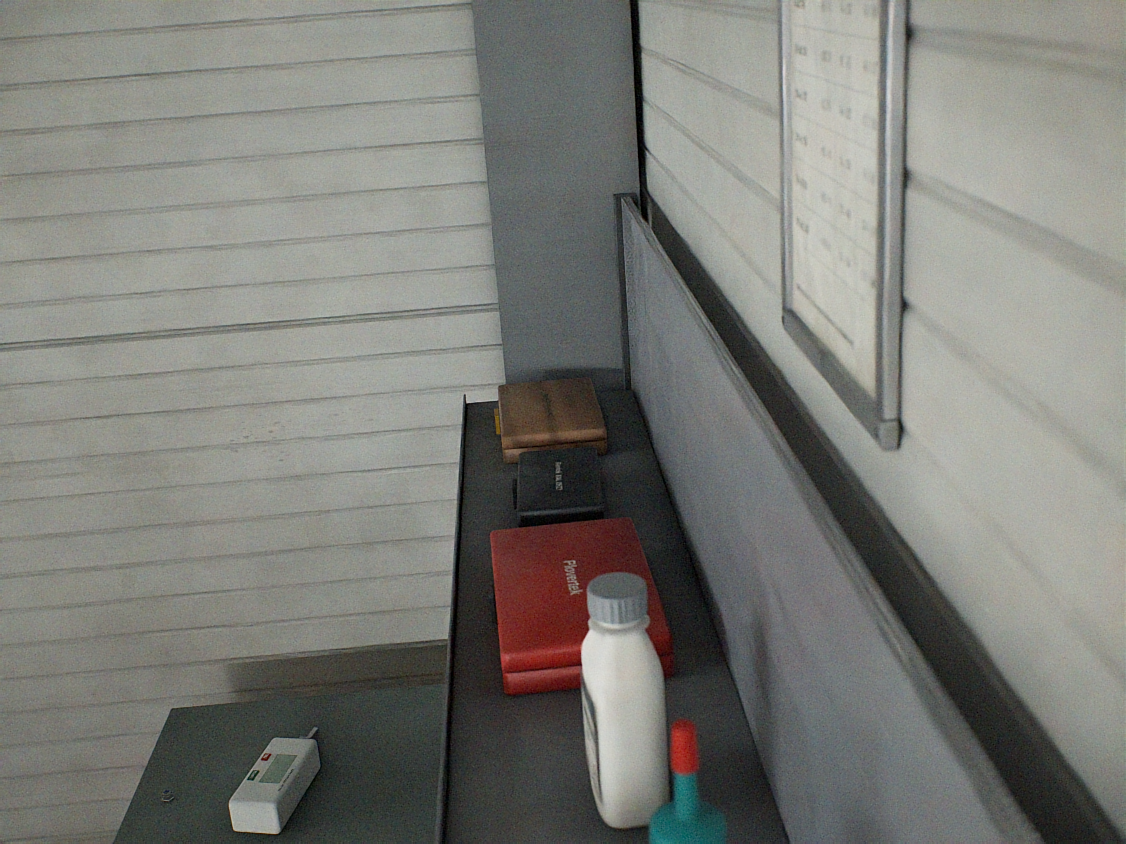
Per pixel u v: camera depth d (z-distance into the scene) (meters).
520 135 1.669
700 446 1.075
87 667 2.122
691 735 0.566
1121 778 0.422
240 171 1.871
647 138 1.653
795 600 0.727
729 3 1.004
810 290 0.791
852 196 0.676
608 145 1.679
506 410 1.541
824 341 0.766
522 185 1.691
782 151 0.814
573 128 1.670
